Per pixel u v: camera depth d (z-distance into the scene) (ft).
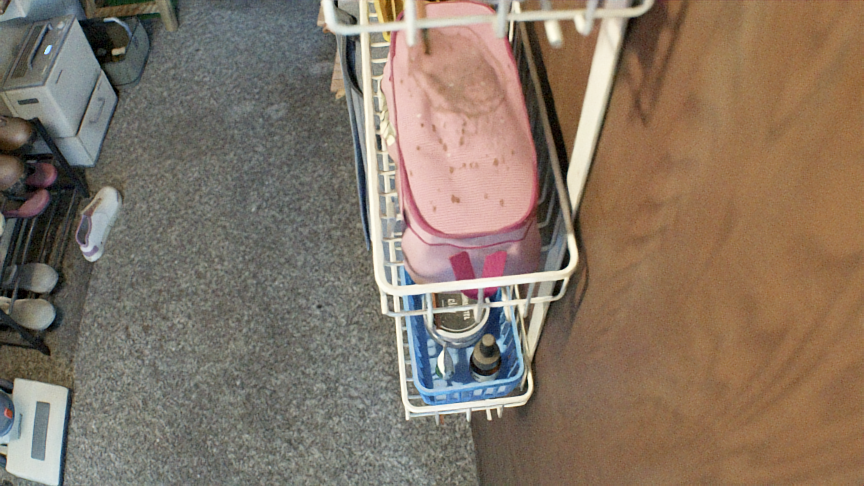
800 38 0.527
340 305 6.662
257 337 6.522
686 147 0.836
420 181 1.390
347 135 7.573
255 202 7.208
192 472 5.918
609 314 1.282
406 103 1.481
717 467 0.799
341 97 7.823
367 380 6.318
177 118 7.766
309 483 5.885
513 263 1.437
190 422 6.137
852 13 0.433
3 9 4.984
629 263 1.130
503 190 1.373
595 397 1.439
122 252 6.969
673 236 0.915
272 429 6.112
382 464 5.961
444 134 1.436
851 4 0.431
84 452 5.972
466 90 1.484
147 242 7.018
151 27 8.518
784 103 0.578
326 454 6.005
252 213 7.148
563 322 1.718
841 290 0.512
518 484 2.937
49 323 6.252
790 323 0.608
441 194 1.373
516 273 1.509
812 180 0.546
